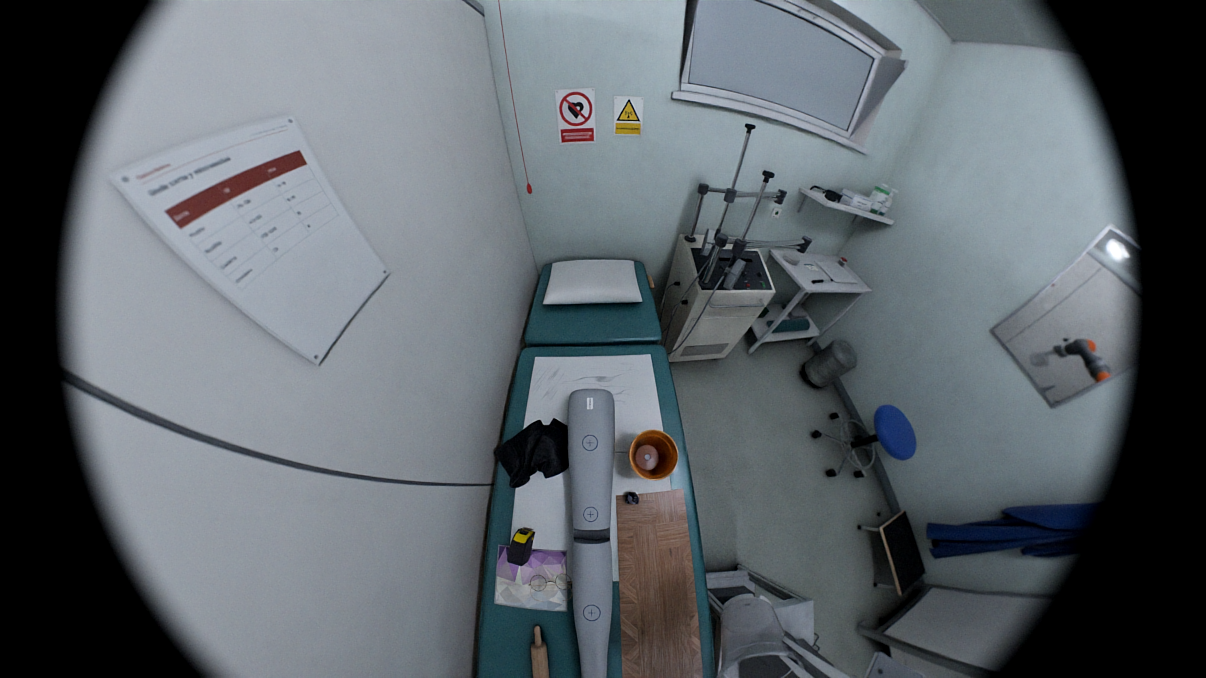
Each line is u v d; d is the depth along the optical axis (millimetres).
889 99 474
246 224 93
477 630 295
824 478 896
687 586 343
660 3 440
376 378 296
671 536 444
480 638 235
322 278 200
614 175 997
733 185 738
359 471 219
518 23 483
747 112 717
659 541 437
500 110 733
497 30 490
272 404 120
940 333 568
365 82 195
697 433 1232
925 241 631
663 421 691
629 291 1026
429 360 448
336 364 222
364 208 267
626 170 977
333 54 123
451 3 290
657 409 721
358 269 263
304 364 171
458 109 475
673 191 1056
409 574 221
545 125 805
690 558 396
